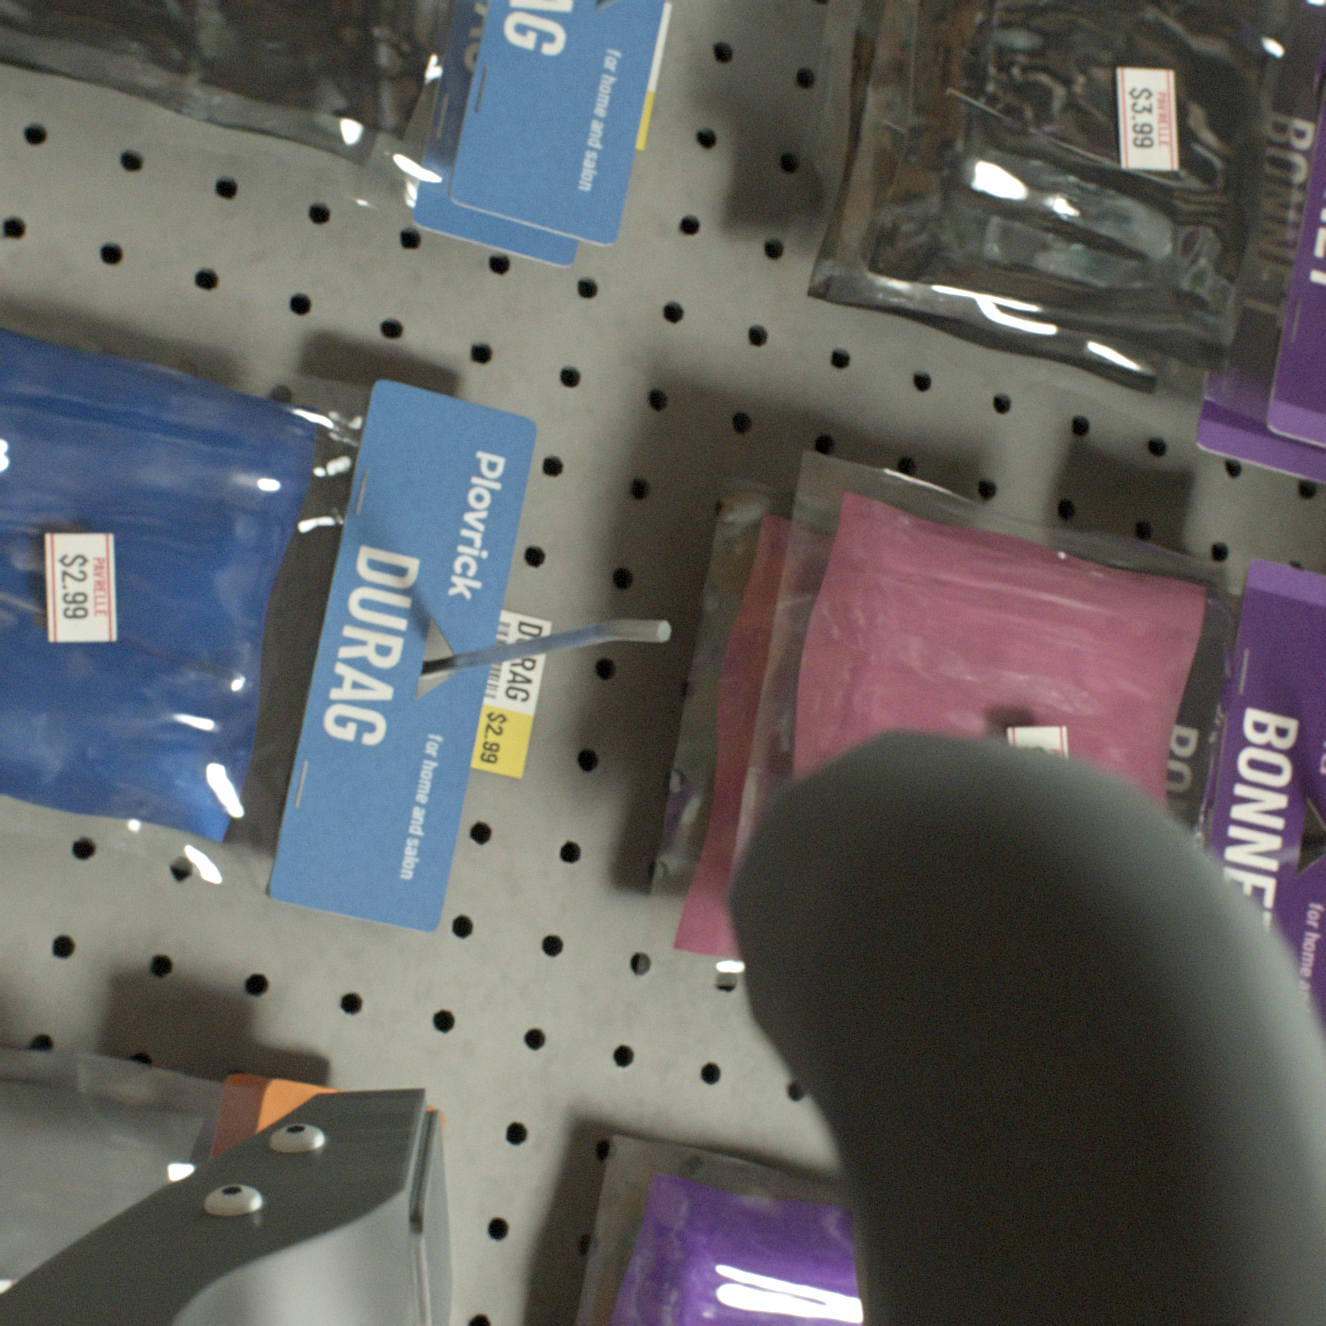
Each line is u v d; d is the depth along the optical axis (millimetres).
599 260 859
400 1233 218
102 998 795
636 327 861
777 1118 855
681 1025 848
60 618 762
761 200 877
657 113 868
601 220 796
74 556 764
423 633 804
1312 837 837
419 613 804
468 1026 828
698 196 870
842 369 884
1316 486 931
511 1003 832
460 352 843
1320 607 842
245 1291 207
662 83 869
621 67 800
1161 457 914
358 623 799
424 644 804
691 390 865
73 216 810
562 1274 831
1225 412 879
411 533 805
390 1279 217
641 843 848
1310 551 928
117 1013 796
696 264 868
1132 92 818
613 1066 840
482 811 834
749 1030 855
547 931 837
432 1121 234
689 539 861
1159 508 912
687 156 870
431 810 801
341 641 797
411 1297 220
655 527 858
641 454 858
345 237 834
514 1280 826
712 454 865
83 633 763
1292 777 833
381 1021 820
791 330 877
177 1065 800
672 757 854
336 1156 225
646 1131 842
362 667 798
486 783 835
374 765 797
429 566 806
